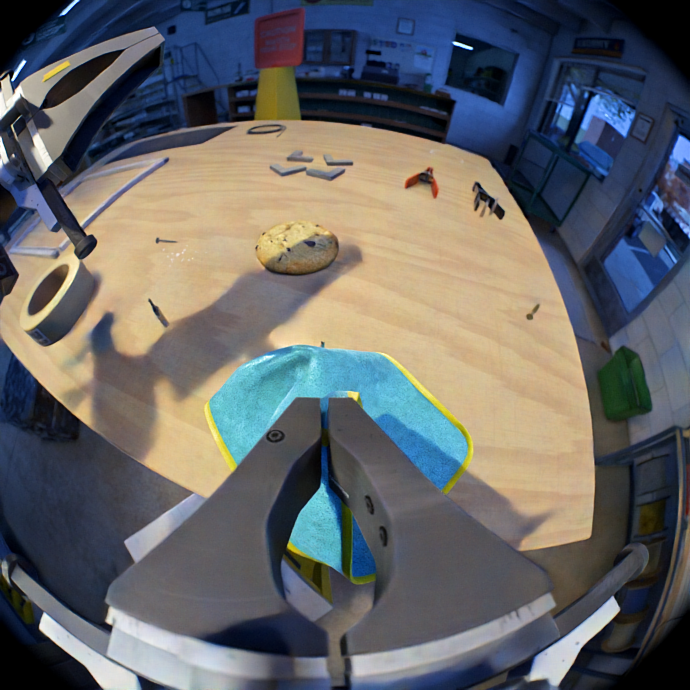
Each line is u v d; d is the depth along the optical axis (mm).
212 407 158
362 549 120
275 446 68
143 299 208
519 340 214
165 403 161
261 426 158
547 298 252
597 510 766
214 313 204
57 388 149
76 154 61
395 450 68
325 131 512
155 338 187
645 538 461
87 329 185
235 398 156
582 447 159
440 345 204
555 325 230
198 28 1816
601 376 1179
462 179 410
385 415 168
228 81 3036
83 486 702
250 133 491
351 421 80
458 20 1480
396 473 60
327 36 2131
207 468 143
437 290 236
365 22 1912
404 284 236
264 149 421
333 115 2175
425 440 161
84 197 361
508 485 146
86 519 623
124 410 153
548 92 1748
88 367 166
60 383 152
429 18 1607
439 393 182
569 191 1917
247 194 311
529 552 714
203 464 144
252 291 219
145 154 478
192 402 164
